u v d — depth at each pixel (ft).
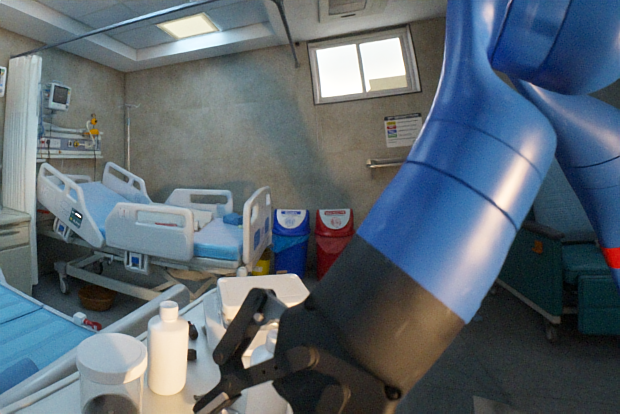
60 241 10.654
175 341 1.155
